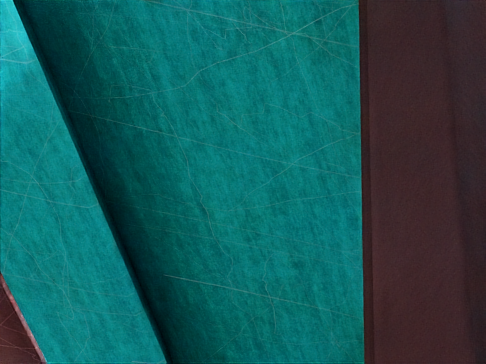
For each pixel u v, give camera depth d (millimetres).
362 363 478
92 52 405
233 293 467
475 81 54
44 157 383
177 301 477
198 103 410
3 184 394
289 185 425
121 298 420
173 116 416
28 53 360
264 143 415
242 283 463
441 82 54
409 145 54
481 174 51
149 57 402
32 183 391
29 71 363
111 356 440
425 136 53
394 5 60
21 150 383
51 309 430
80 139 432
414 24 58
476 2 58
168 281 470
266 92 401
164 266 465
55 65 412
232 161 424
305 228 437
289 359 486
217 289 468
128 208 449
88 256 409
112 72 409
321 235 438
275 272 455
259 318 473
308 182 423
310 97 399
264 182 427
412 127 54
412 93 55
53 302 428
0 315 439
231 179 429
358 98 395
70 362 448
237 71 398
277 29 384
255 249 449
